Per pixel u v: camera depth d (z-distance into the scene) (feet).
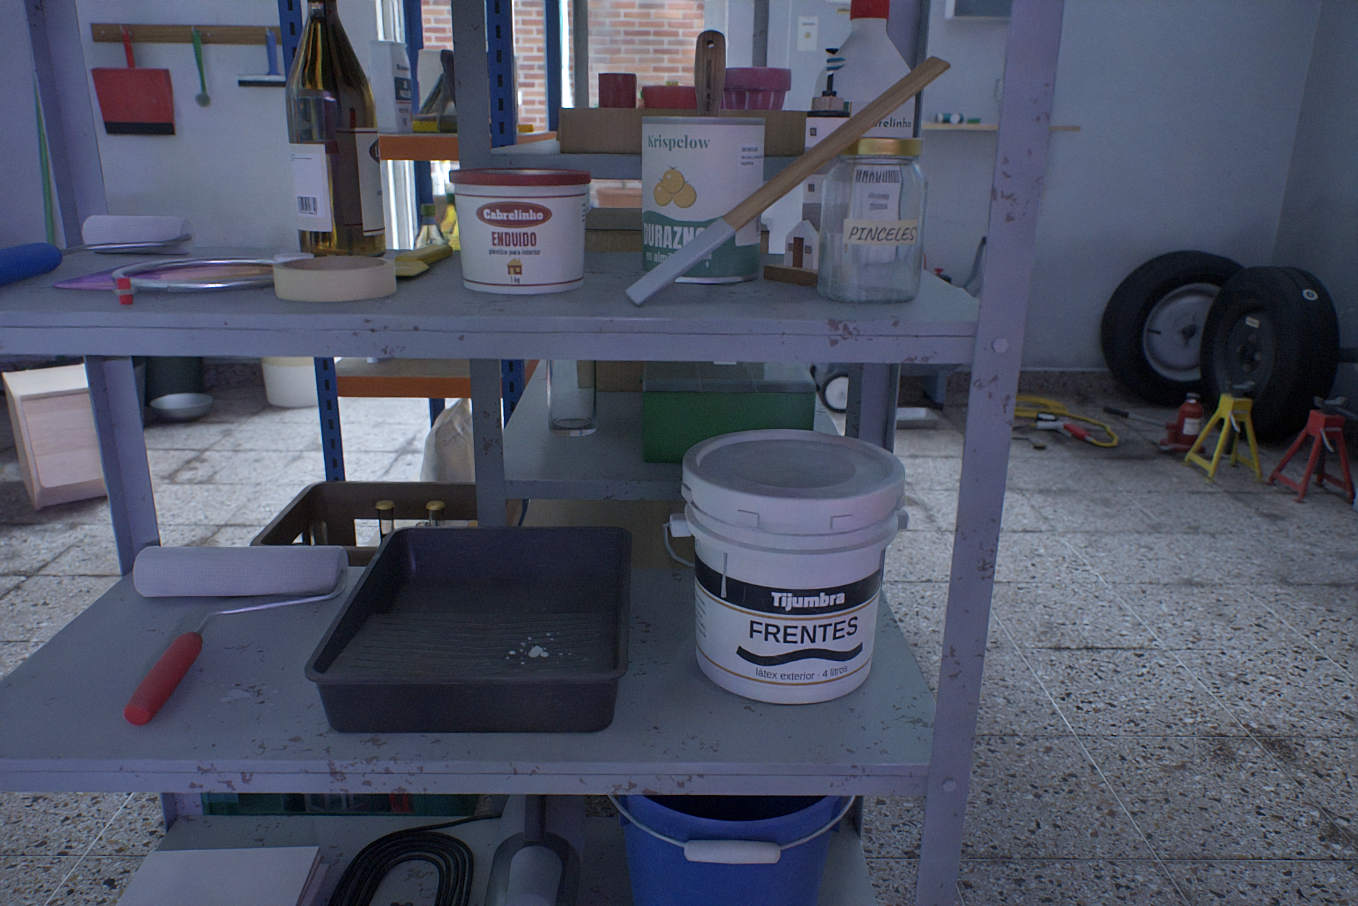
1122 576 7.592
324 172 3.165
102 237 3.340
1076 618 6.935
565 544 3.870
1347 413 10.887
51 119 3.423
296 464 9.790
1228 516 8.795
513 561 3.877
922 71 2.545
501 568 3.881
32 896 4.351
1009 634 6.704
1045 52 2.232
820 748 2.885
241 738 2.896
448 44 28.548
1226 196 12.107
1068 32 11.519
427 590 3.795
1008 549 8.048
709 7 11.877
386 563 3.660
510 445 4.456
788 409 4.170
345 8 11.364
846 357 2.456
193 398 11.466
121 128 11.619
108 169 11.880
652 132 2.868
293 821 4.340
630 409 5.036
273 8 11.357
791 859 3.268
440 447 6.574
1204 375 11.594
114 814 4.869
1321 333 9.999
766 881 3.262
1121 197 12.098
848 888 4.003
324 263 2.785
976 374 2.459
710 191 2.845
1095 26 11.502
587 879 4.031
